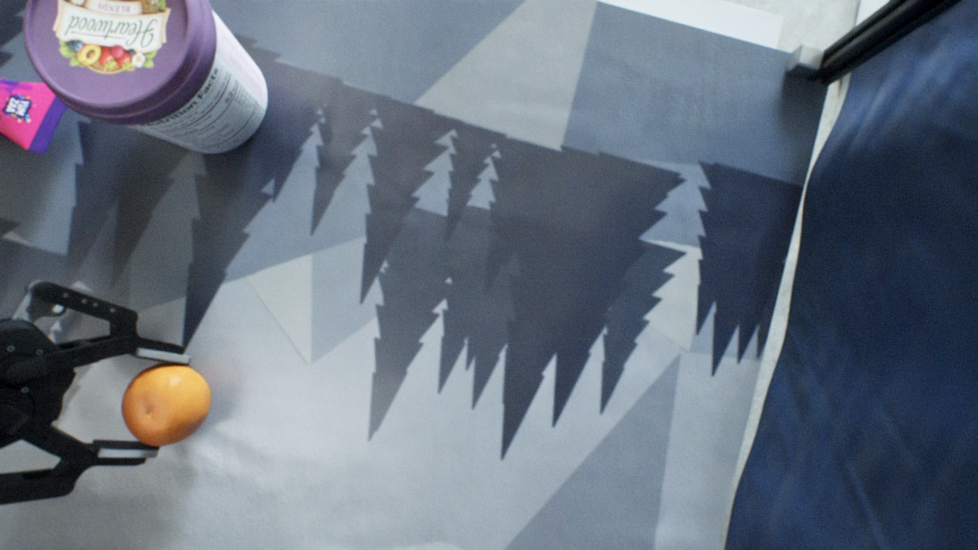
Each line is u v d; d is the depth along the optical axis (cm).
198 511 40.3
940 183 28.5
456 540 40.2
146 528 40.3
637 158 41.6
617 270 41.2
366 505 40.3
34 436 30.7
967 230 26.4
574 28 42.2
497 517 40.3
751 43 42.1
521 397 40.7
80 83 30.6
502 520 40.2
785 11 117.0
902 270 30.1
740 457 112.1
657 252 41.3
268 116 41.9
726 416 40.6
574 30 42.2
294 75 42.0
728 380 40.7
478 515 40.3
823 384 34.5
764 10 117.1
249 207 41.5
